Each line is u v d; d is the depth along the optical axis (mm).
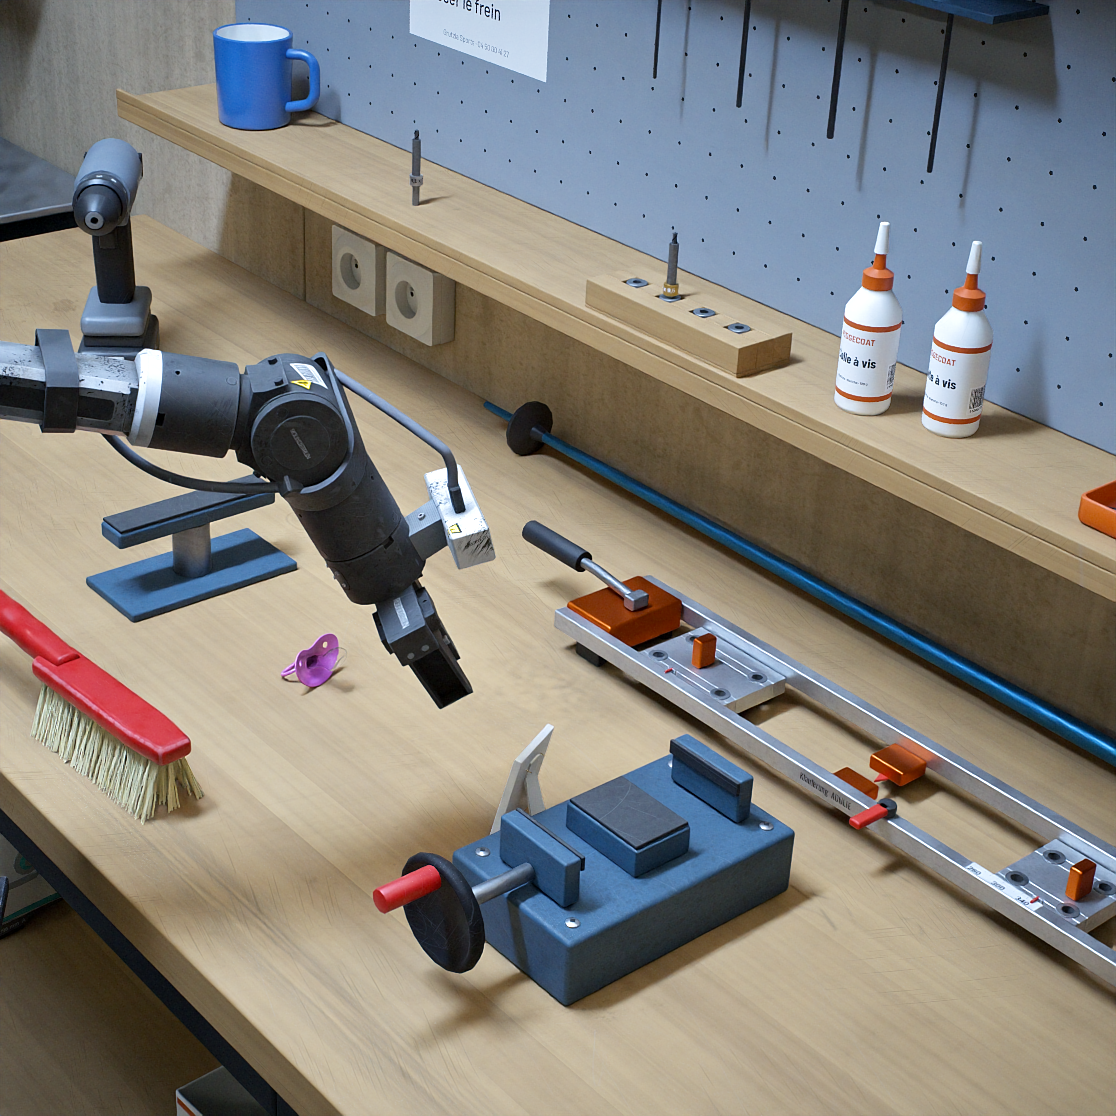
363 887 1344
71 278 2313
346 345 2174
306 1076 1185
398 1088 1178
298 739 1497
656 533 1817
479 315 2035
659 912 1270
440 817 1418
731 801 1334
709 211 1713
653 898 1266
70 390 1151
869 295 1465
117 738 1402
